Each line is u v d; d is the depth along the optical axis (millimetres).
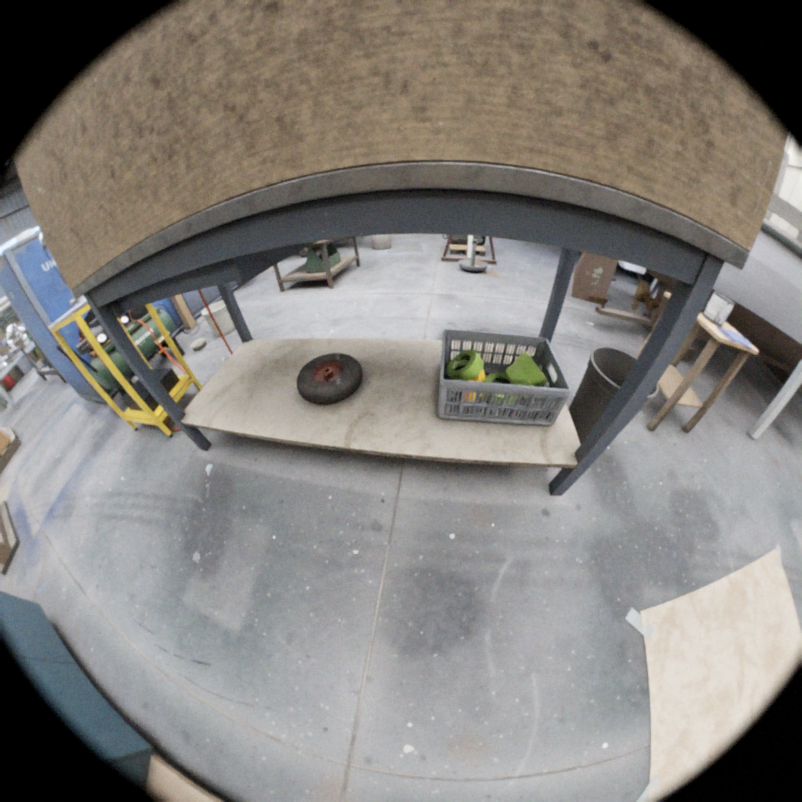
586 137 162
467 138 197
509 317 1783
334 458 1000
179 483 897
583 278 1463
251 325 1928
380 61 134
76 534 614
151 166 195
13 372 2436
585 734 276
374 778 255
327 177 245
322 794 202
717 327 603
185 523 770
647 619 464
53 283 697
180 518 782
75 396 1495
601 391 790
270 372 1054
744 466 738
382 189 256
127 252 305
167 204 250
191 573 637
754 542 474
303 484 918
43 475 806
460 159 217
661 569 565
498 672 466
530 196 251
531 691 410
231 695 380
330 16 85
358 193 283
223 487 897
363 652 527
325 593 647
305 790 204
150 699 279
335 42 113
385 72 145
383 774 266
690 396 885
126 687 269
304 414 868
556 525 758
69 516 666
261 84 143
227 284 1039
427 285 2262
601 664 416
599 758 205
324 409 881
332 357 971
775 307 564
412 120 188
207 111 155
